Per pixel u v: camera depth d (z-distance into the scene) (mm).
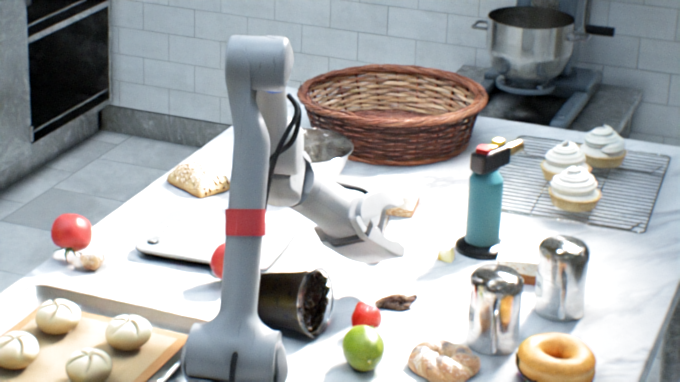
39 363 1996
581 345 1981
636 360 2047
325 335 2093
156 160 5161
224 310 1781
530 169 2709
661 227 2474
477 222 2336
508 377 1994
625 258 2356
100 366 1921
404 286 2244
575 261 2114
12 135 4733
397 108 2979
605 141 2656
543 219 2495
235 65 1783
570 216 2455
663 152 2805
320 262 2318
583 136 2879
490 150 2310
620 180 2608
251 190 1783
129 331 2007
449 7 4752
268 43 1789
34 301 2172
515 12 4394
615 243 2409
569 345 1986
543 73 4225
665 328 2198
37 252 4437
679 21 4474
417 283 2255
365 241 2128
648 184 2593
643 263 2341
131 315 2038
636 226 2421
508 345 2046
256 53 1782
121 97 5359
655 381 3788
